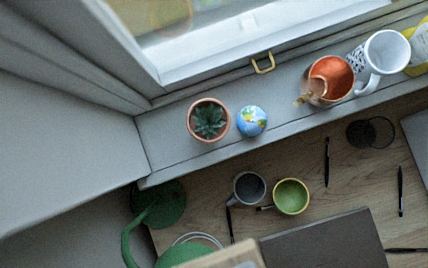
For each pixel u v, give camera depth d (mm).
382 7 538
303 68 621
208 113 543
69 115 335
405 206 816
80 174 311
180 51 612
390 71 561
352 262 790
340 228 794
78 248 526
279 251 792
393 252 810
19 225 201
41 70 265
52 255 452
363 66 547
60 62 263
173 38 654
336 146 823
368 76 561
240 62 560
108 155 409
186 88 590
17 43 214
